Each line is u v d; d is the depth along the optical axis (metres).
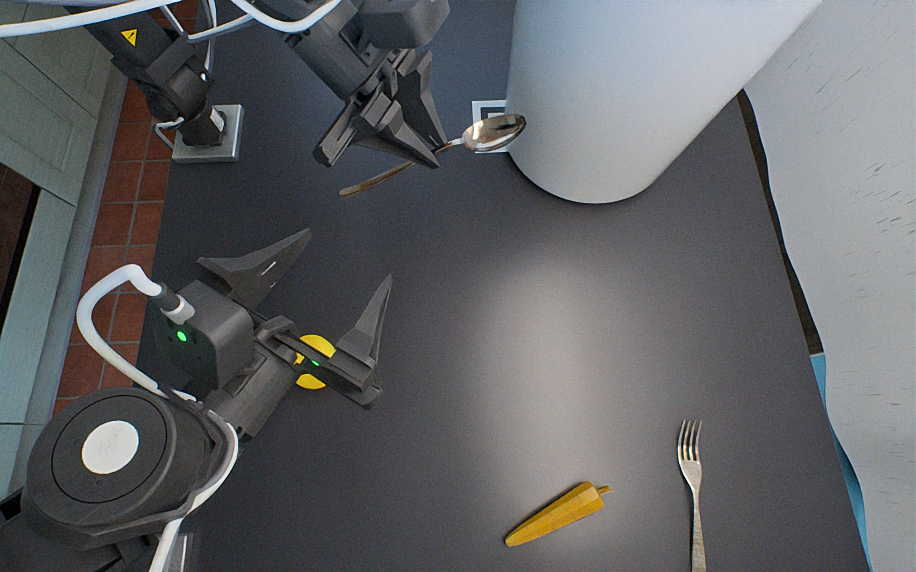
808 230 0.597
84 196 1.435
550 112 0.507
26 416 1.214
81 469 0.210
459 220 0.653
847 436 0.545
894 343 0.498
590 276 0.626
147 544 0.266
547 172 0.609
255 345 0.302
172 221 0.654
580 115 0.480
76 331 1.364
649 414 0.569
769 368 0.586
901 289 0.485
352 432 0.564
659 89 0.414
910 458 0.476
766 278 0.624
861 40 0.521
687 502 0.539
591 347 0.596
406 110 0.412
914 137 0.463
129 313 1.381
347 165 0.681
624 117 0.459
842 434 0.551
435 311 0.612
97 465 0.211
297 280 0.626
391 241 0.643
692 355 0.592
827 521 0.532
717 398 0.575
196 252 0.639
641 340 0.598
